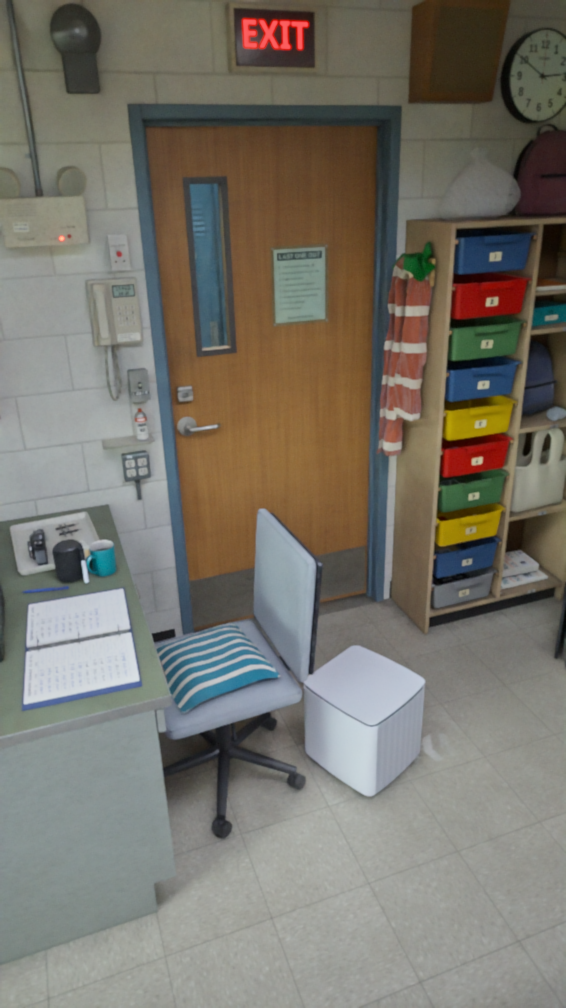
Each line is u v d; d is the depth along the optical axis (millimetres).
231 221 2641
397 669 2491
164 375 2692
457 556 3090
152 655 1905
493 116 2752
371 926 1980
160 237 2577
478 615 3361
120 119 2323
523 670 2983
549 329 2820
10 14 2102
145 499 2870
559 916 1993
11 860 1783
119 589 2201
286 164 2630
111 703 1733
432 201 2801
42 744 1682
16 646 1958
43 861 1819
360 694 2375
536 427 2990
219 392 2883
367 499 3338
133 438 2722
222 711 2127
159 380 2693
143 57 2279
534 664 3018
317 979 1853
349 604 3470
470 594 3244
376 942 1938
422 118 2661
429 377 2820
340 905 2040
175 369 2784
